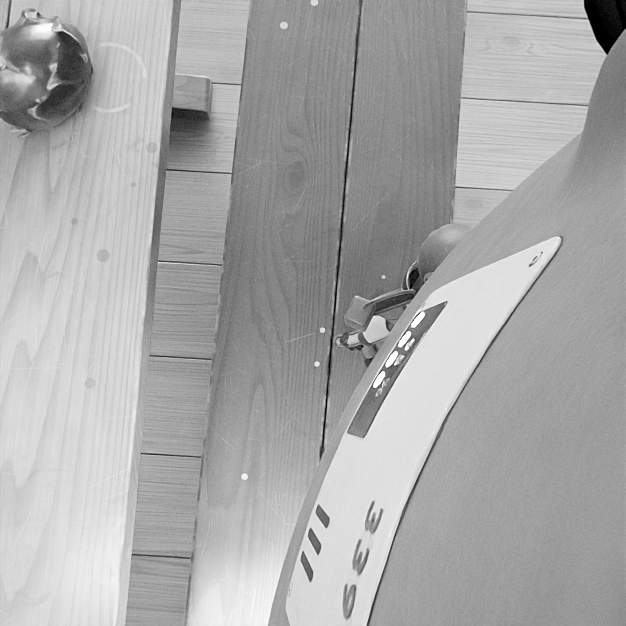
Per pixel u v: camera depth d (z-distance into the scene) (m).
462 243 0.334
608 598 0.097
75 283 0.744
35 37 0.687
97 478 0.719
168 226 1.521
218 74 1.562
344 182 1.070
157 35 0.777
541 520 0.111
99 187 0.756
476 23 1.577
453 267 0.298
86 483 0.719
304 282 1.049
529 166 1.537
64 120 0.765
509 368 0.156
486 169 1.537
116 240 0.749
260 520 1.008
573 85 1.560
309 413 1.026
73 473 0.720
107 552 0.711
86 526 0.714
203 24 1.577
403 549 0.162
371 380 0.303
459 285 0.248
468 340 0.192
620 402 0.108
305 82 1.087
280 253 1.054
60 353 0.735
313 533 0.259
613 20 0.241
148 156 0.760
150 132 0.764
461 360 0.186
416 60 1.091
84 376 0.732
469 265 0.267
